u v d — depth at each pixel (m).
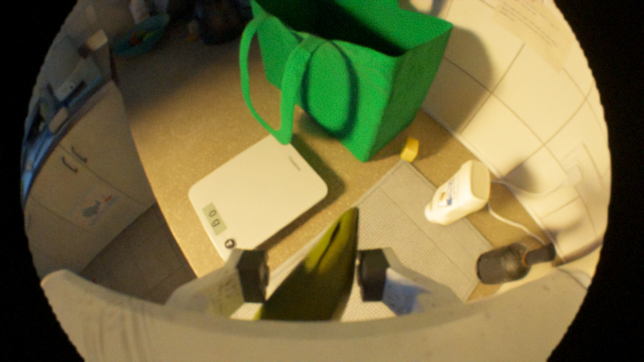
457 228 0.384
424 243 0.374
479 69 0.343
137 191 1.059
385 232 0.384
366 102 0.328
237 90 0.537
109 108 0.667
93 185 0.793
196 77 0.568
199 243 0.372
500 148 0.401
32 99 0.438
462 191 0.275
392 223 0.391
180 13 0.742
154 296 1.067
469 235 0.377
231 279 0.075
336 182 0.428
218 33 0.593
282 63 0.458
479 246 0.367
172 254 1.192
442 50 0.296
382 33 0.382
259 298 0.081
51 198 0.591
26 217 0.399
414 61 0.260
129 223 1.147
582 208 0.253
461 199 0.275
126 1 0.716
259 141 0.447
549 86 0.236
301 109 0.507
